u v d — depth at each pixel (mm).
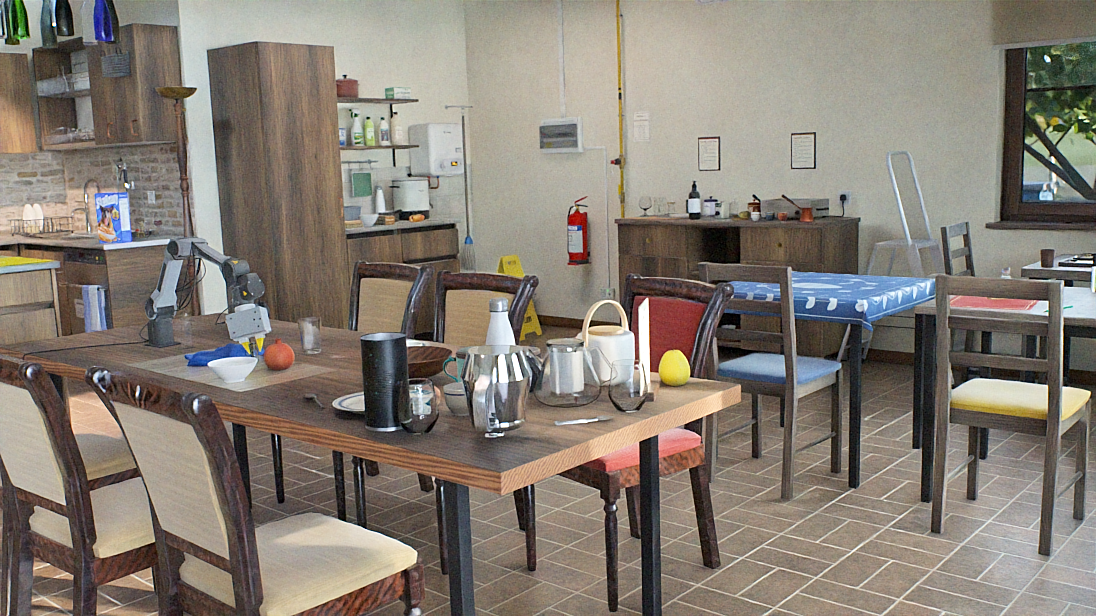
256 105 6231
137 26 6198
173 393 1905
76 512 2344
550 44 7657
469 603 2112
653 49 7050
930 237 5831
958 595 2988
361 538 2314
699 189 6961
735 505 3824
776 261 6083
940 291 3334
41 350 3327
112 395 2083
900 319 6140
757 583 3127
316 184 6542
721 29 6675
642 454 2593
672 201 7122
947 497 3822
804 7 6269
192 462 1958
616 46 7255
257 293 2954
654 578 2629
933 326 3665
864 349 6234
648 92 7128
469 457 1961
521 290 3505
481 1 8065
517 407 2053
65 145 7074
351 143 7337
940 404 3439
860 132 6143
